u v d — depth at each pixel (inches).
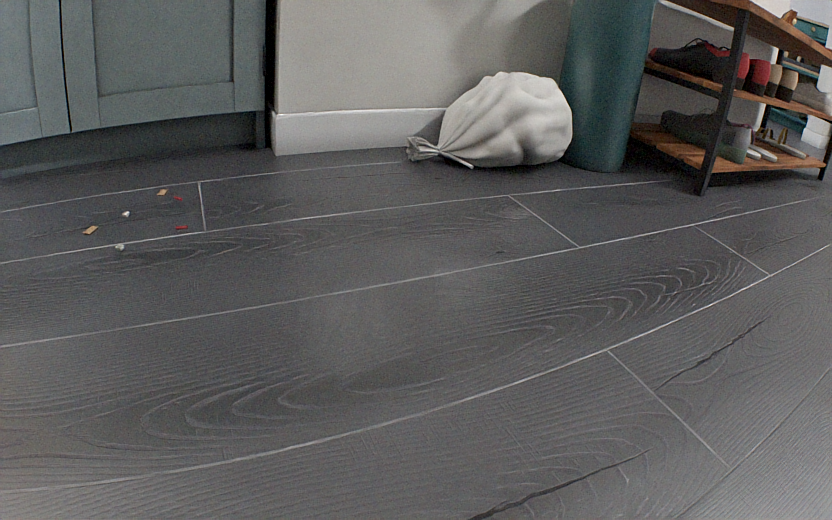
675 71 37.83
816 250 31.08
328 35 33.23
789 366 18.32
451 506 12.53
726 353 19.19
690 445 14.53
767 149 51.03
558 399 16.56
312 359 17.44
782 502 11.82
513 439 14.87
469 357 18.31
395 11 34.33
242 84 33.48
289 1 30.74
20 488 10.23
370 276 22.66
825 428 14.60
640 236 29.31
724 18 41.92
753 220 34.82
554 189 34.88
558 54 42.42
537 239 27.49
